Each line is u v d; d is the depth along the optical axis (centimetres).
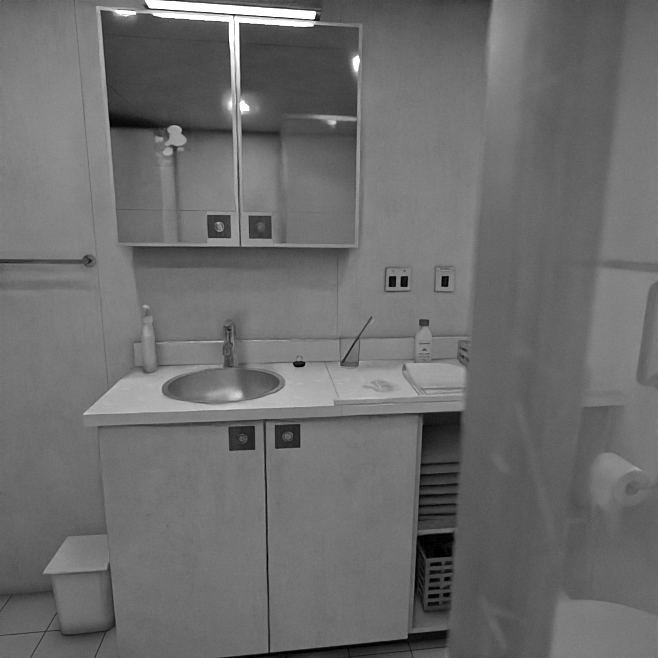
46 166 139.2
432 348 164.3
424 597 144.6
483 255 10.2
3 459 154.6
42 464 156.6
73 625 147.2
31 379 150.7
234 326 149.5
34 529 160.6
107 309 149.4
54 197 141.1
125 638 126.6
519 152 8.7
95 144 139.7
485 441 10.3
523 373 9.5
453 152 153.5
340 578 131.4
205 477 120.4
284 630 132.4
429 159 152.9
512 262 9.1
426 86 148.3
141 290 149.6
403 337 163.8
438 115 150.5
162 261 148.7
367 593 133.5
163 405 117.7
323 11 140.4
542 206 8.8
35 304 146.4
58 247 144.0
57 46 133.5
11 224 141.1
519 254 9.0
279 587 129.5
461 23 146.0
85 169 140.7
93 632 149.0
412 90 148.0
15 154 137.5
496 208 9.6
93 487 160.4
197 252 149.5
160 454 117.7
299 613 131.9
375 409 120.4
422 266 159.7
